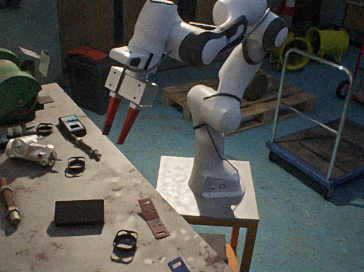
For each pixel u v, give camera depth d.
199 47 1.021
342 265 2.244
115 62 3.534
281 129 3.591
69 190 1.275
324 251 2.333
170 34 1.065
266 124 3.657
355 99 4.232
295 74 4.788
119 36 4.587
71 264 1.019
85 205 1.155
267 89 3.980
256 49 1.406
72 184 1.302
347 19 5.901
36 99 1.569
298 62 4.803
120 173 1.369
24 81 1.482
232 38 1.126
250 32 1.261
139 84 1.030
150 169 2.959
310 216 2.597
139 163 3.018
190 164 1.781
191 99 1.515
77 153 1.460
